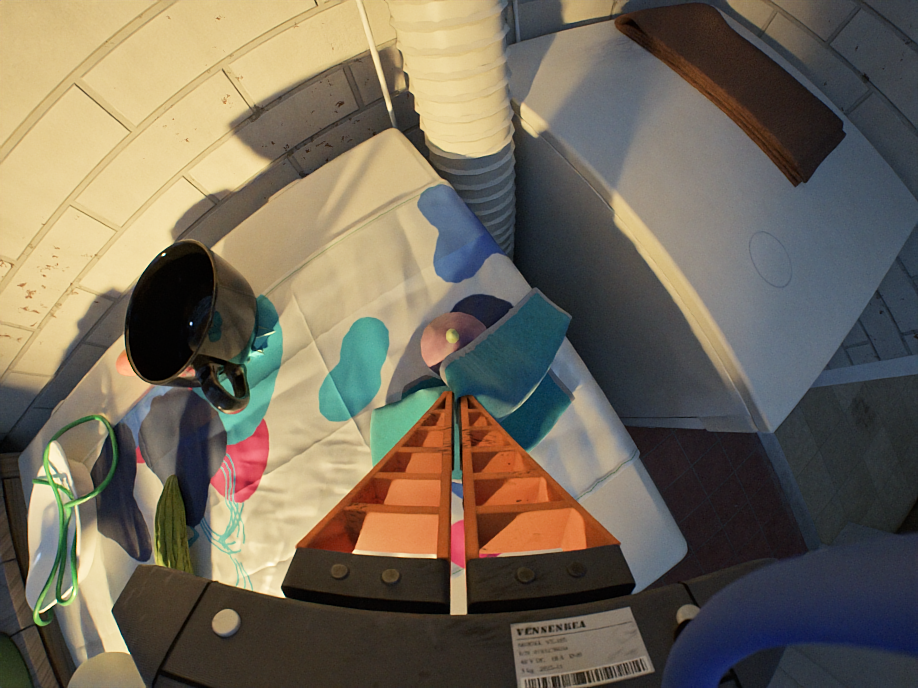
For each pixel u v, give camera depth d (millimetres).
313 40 247
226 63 216
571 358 260
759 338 248
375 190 306
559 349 261
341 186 311
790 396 234
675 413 398
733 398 270
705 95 309
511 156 361
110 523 257
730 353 251
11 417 311
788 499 905
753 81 293
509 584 63
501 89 258
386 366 269
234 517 251
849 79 274
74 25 112
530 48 341
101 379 296
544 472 103
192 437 270
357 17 247
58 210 202
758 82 292
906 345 372
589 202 332
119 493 264
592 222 350
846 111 307
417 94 262
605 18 370
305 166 396
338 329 278
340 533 84
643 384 448
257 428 267
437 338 221
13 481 304
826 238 261
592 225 354
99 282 302
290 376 273
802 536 864
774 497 920
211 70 213
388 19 265
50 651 226
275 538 246
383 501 104
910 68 197
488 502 104
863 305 241
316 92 306
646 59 330
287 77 269
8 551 240
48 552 238
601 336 500
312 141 367
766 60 301
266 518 250
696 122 302
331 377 270
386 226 294
